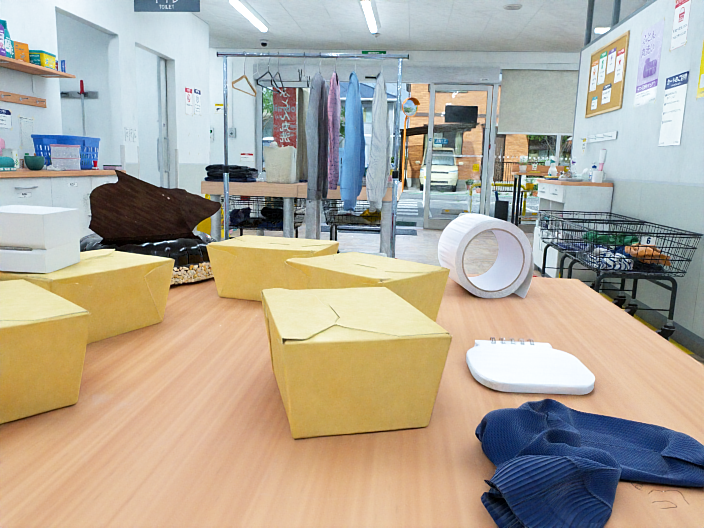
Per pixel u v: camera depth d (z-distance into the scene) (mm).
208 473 296
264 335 534
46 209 495
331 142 3021
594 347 528
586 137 5102
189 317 587
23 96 3778
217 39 7951
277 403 384
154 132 7266
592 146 4957
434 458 318
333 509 268
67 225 499
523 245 708
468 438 343
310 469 303
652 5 3817
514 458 278
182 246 732
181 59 6311
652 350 524
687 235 3183
